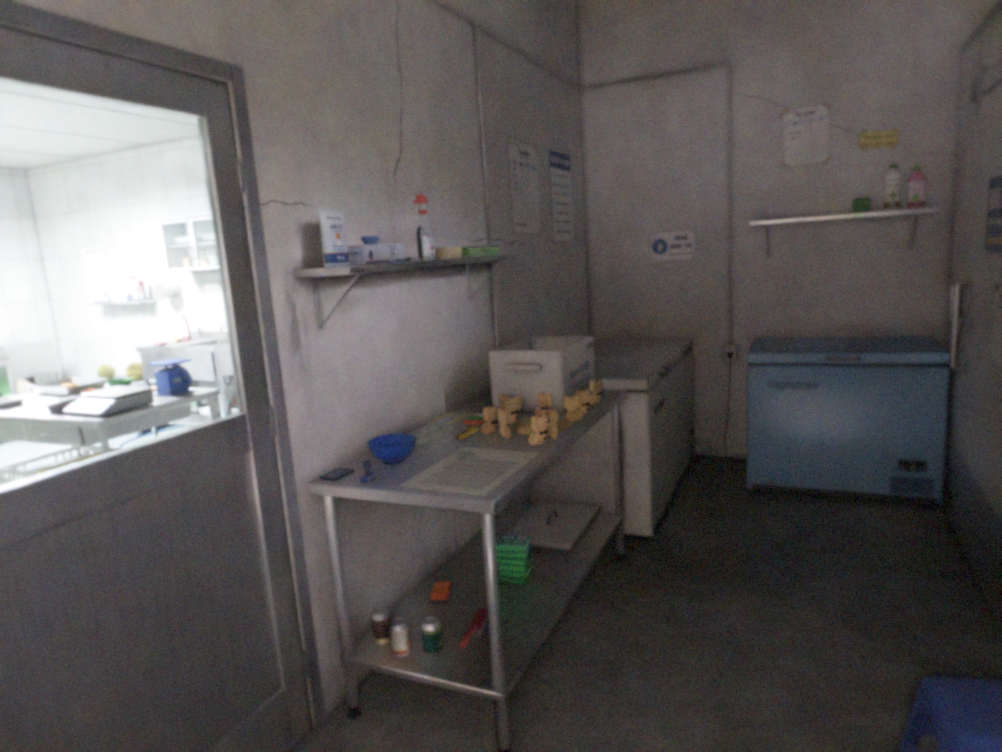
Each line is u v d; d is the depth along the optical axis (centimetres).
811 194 422.8
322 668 228.4
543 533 302.7
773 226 435.3
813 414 378.9
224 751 190.3
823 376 373.0
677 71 439.6
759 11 415.4
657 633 266.6
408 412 275.1
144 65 164.3
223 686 191.1
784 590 292.4
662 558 329.6
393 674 217.5
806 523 358.3
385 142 257.4
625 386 336.0
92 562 155.5
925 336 411.9
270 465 204.9
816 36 405.5
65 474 148.3
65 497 148.4
